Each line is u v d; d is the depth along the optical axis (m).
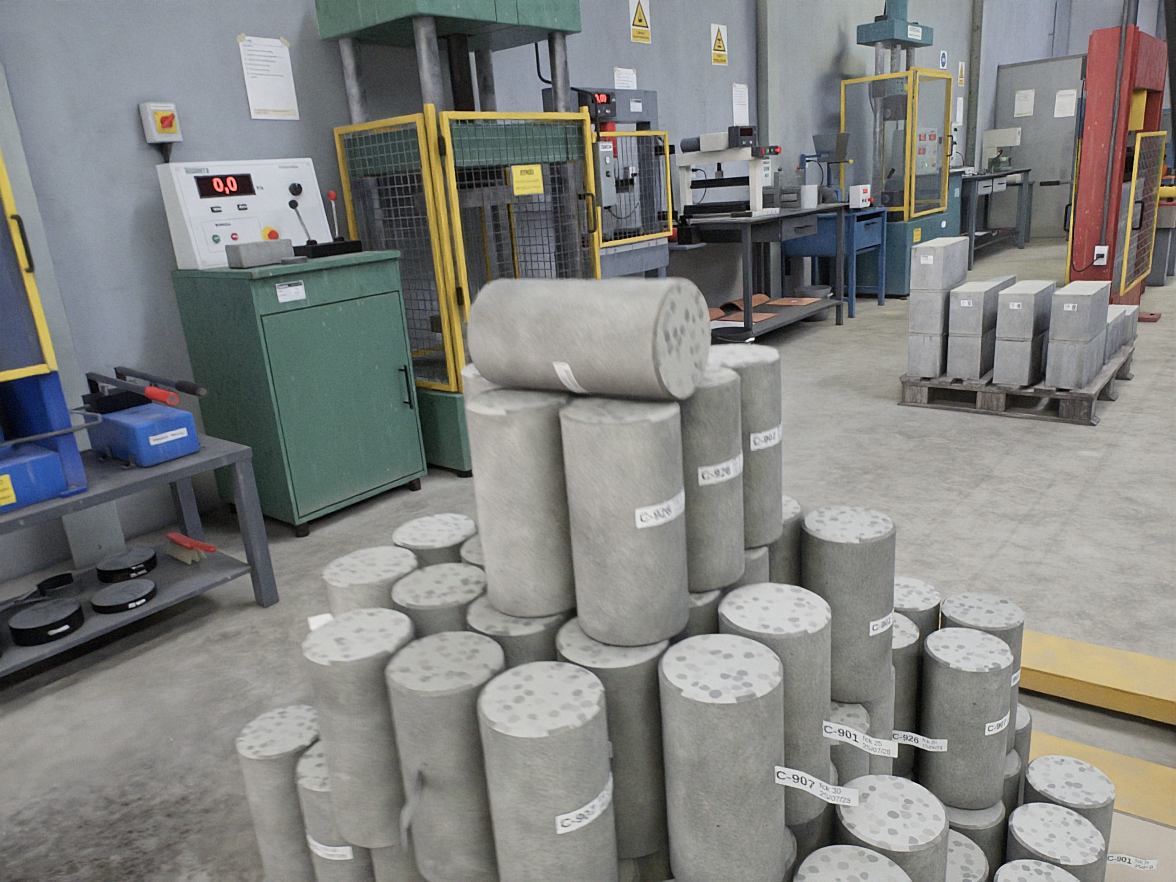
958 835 1.010
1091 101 4.335
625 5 4.910
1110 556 2.408
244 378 2.916
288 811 0.958
